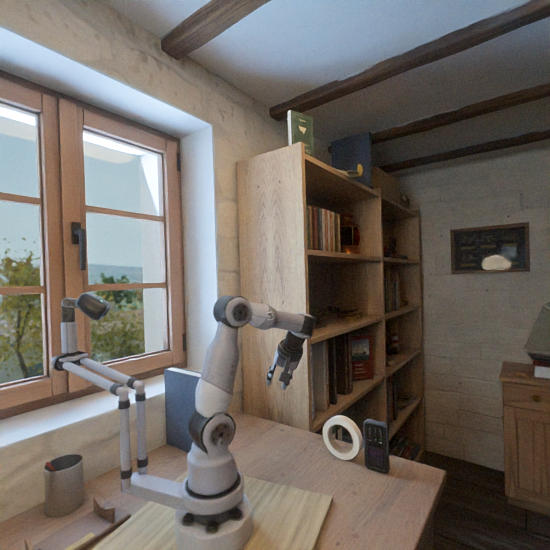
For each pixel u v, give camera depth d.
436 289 2.523
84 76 0.956
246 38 1.100
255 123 1.469
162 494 0.652
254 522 0.688
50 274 0.982
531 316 2.185
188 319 1.388
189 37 1.033
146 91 1.047
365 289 1.852
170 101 1.115
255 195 1.287
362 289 1.862
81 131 1.057
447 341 2.484
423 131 1.753
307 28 1.063
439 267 2.506
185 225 1.384
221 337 0.663
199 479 0.620
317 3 0.967
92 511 0.734
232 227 1.338
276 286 1.239
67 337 0.807
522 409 1.880
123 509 0.755
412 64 1.205
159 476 0.879
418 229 2.421
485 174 2.313
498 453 2.312
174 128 1.296
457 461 2.431
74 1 0.880
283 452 0.981
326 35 1.096
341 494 0.784
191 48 1.082
